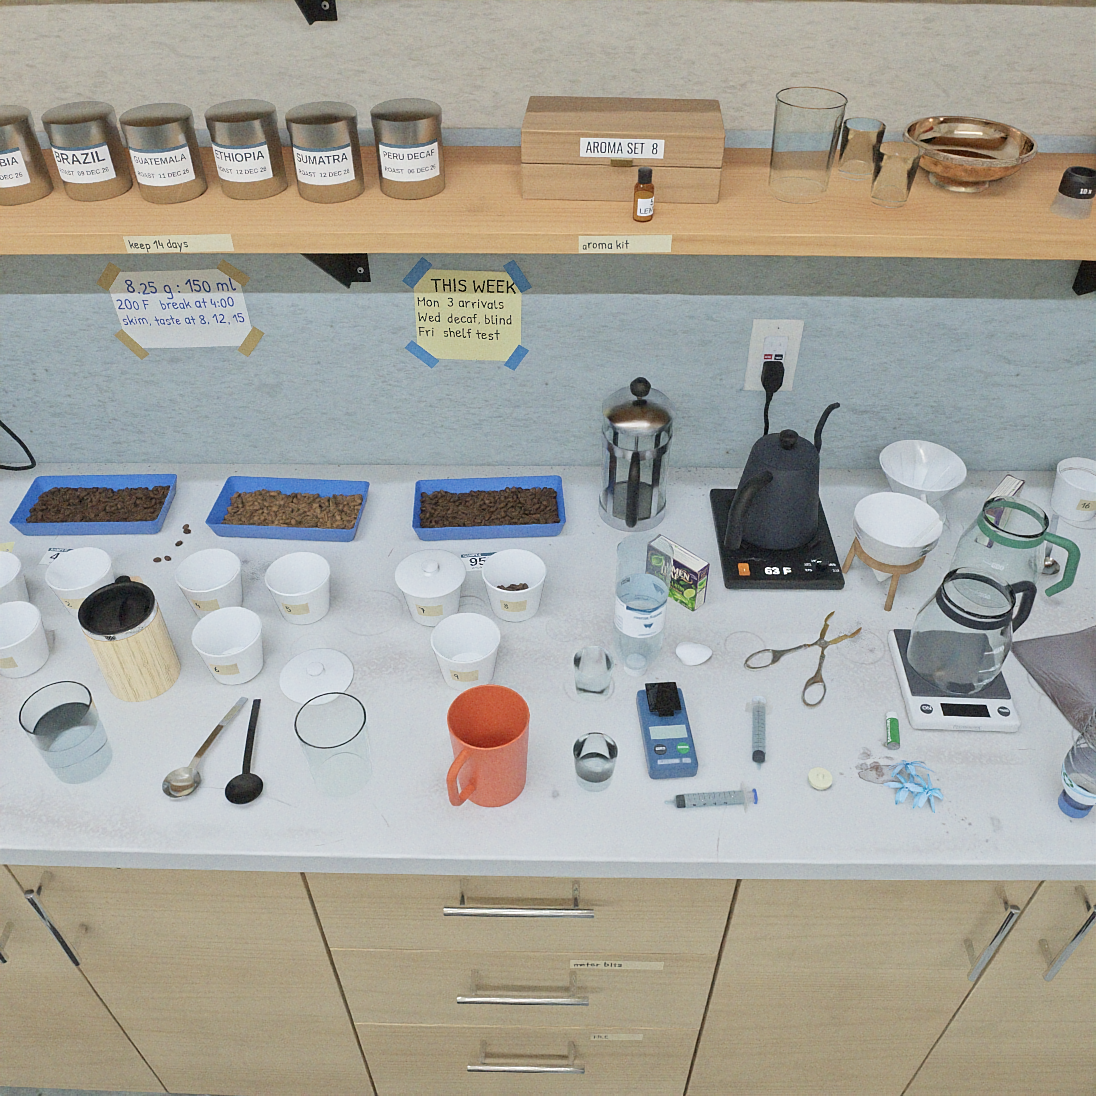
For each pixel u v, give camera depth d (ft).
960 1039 4.602
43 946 4.136
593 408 4.901
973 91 3.864
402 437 5.039
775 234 3.393
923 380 4.756
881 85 3.858
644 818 3.543
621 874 3.480
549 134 3.454
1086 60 3.773
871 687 3.997
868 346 4.639
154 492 4.871
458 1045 4.726
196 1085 5.168
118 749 3.773
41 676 4.050
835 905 3.771
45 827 3.513
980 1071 4.863
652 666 4.087
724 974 4.173
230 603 4.242
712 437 5.005
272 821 3.535
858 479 5.032
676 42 3.771
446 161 3.910
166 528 4.757
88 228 3.455
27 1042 4.844
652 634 3.808
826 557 4.480
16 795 3.614
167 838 3.482
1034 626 4.249
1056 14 3.668
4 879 3.768
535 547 4.646
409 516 4.819
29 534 4.697
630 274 4.420
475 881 3.693
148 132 3.425
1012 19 3.684
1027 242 3.388
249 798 3.599
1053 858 3.408
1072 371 4.704
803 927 3.890
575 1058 4.807
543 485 4.908
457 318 4.573
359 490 4.881
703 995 4.312
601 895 3.746
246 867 3.499
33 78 3.889
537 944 4.019
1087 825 3.506
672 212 3.527
